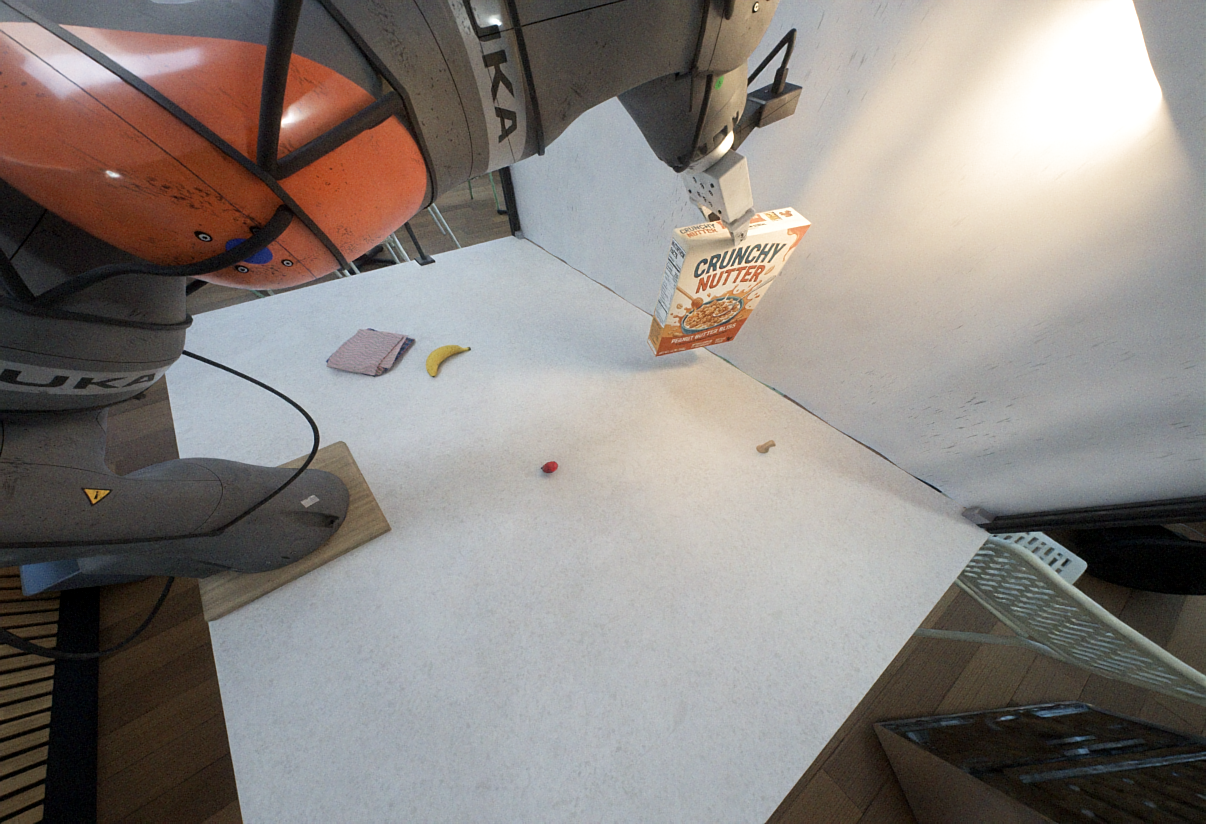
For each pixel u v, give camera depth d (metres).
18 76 0.112
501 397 0.773
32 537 0.265
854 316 0.570
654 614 0.509
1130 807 0.631
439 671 0.462
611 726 0.430
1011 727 0.893
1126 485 0.441
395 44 0.155
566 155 0.837
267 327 0.914
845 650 0.485
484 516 0.598
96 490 0.296
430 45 0.162
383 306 0.983
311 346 0.869
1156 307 0.344
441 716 0.433
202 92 0.127
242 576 0.516
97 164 0.123
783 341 0.698
